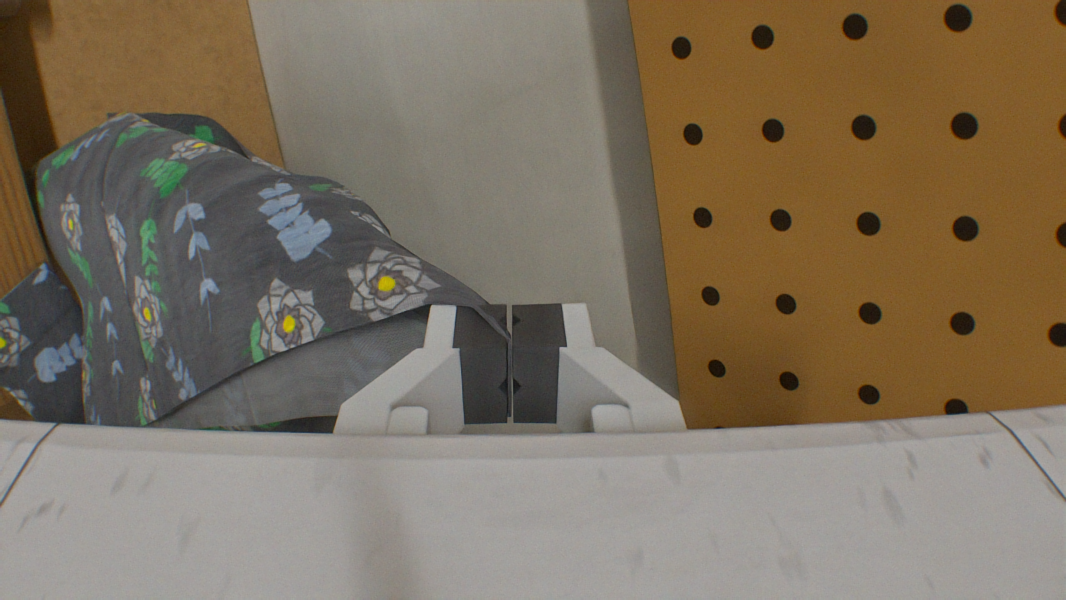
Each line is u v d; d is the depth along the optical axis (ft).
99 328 0.827
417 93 1.009
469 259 1.065
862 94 0.511
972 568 0.213
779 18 0.534
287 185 0.588
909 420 0.288
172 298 0.653
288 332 0.519
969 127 0.461
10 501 0.229
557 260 0.935
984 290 0.494
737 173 0.617
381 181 1.156
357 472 0.257
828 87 0.528
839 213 0.561
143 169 0.712
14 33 0.947
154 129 0.811
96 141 0.843
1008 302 0.482
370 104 1.100
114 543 0.219
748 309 0.660
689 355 0.731
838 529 0.233
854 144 0.531
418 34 0.960
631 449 0.272
